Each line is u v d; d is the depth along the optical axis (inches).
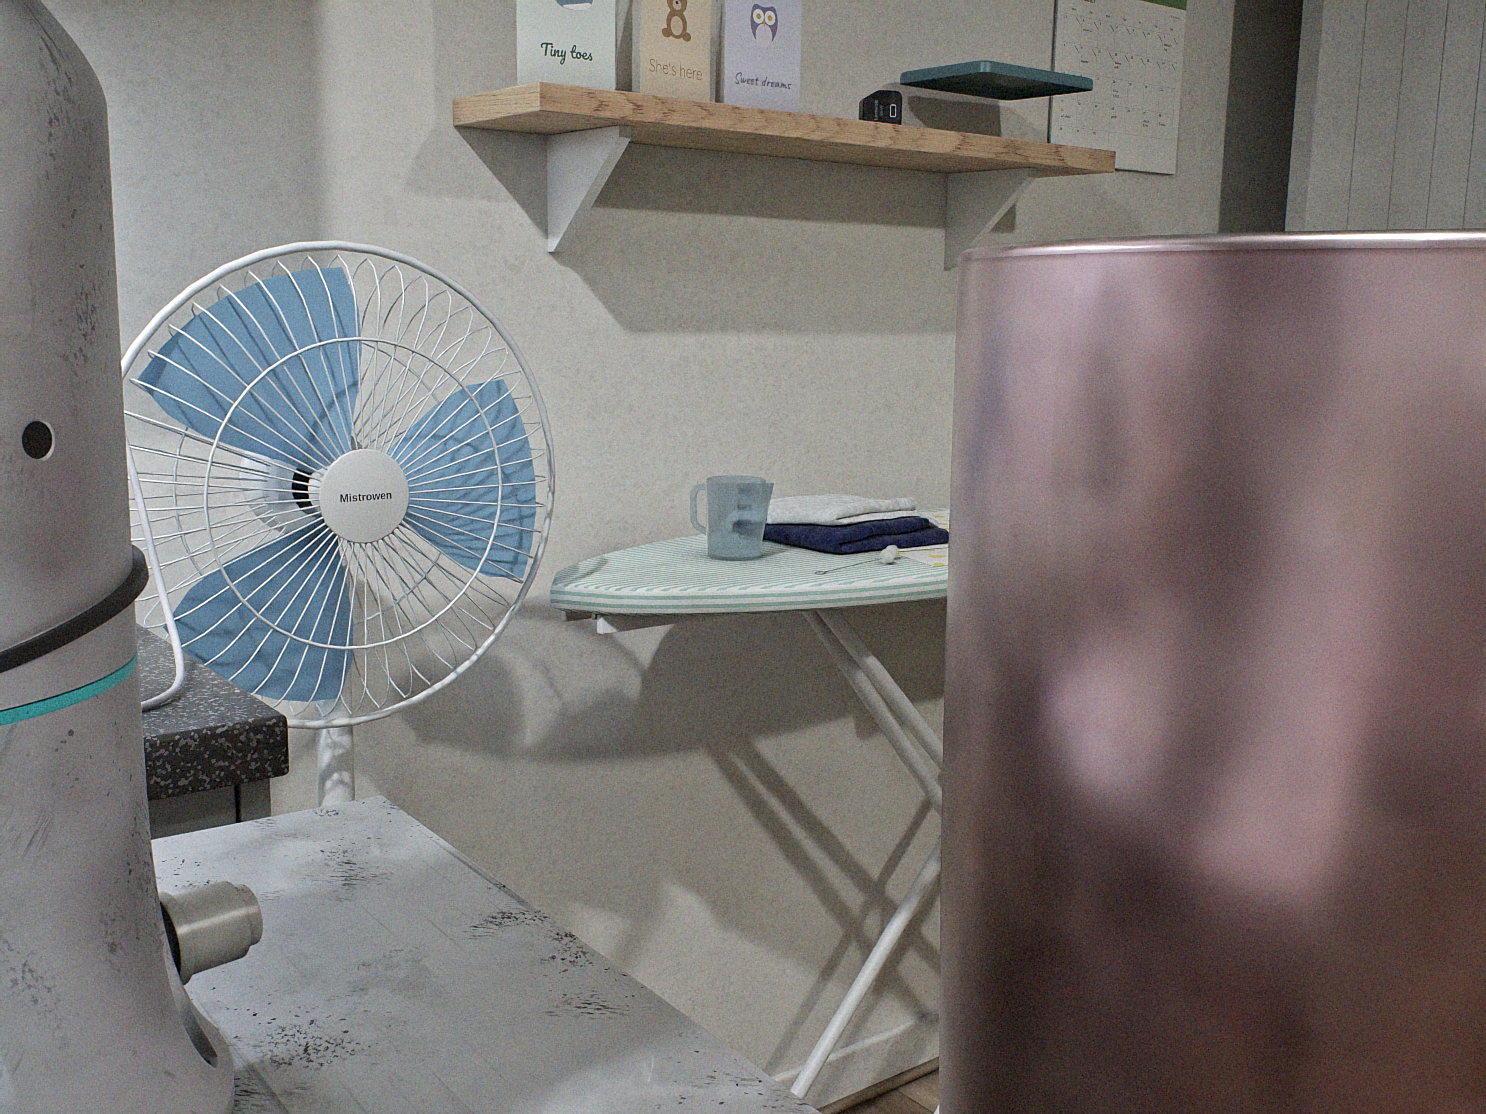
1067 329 17.45
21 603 12.09
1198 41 89.57
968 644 20.58
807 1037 81.31
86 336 12.62
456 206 60.77
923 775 72.83
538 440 64.89
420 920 19.38
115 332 13.34
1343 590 14.86
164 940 14.77
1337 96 86.65
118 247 52.84
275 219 56.20
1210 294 15.55
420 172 59.57
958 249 77.93
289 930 19.00
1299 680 15.29
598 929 71.08
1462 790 14.44
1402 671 14.60
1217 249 15.43
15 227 11.72
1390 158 89.90
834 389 75.34
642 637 70.08
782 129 61.85
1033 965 19.05
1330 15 85.25
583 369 65.78
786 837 78.00
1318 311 14.68
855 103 73.34
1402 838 14.84
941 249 78.60
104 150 13.02
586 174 60.70
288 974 17.78
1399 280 14.13
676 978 74.67
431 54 59.10
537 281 63.66
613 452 67.46
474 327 62.12
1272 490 15.25
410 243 59.76
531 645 66.27
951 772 21.77
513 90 55.96
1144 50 86.05
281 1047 16.06
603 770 69.83
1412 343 14.13
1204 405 15.74
